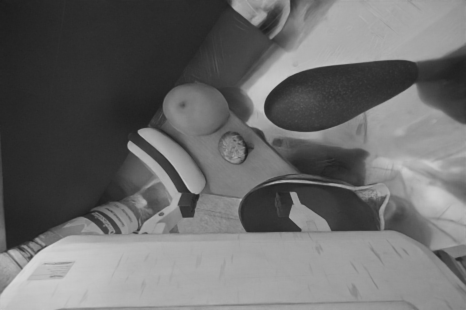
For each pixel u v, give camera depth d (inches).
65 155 10.27
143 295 3.22
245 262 3.73
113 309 3.12
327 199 8.47
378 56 6.49
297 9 7.00
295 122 5.97
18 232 15.12
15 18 4.62
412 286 3.38
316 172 8.80
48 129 8.10
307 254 3.89
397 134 7.00
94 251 3.89
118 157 14.13
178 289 3.31
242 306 3.17
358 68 5.39
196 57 9.41
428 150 6.78
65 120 8.22
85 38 5.91
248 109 9.17
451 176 6.75
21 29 4.86
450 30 5.60
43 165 9.92
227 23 8.23
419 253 3.88
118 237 4.21
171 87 10.61
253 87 8.70
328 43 6.95
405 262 3.75
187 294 3.24
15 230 14.50
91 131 9.84
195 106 7.39
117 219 13.45
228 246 4.02
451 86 5.99
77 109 8.09
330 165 8.42
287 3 5.97
